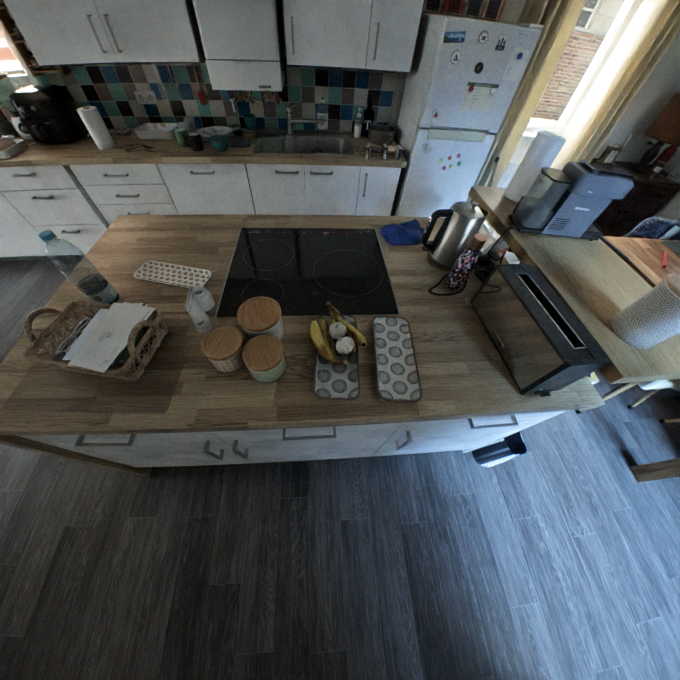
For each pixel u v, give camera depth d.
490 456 1.332
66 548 1.103
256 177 1.783
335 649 0.971
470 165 1.778
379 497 1.310
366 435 0.901
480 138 1.673
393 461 1.418
